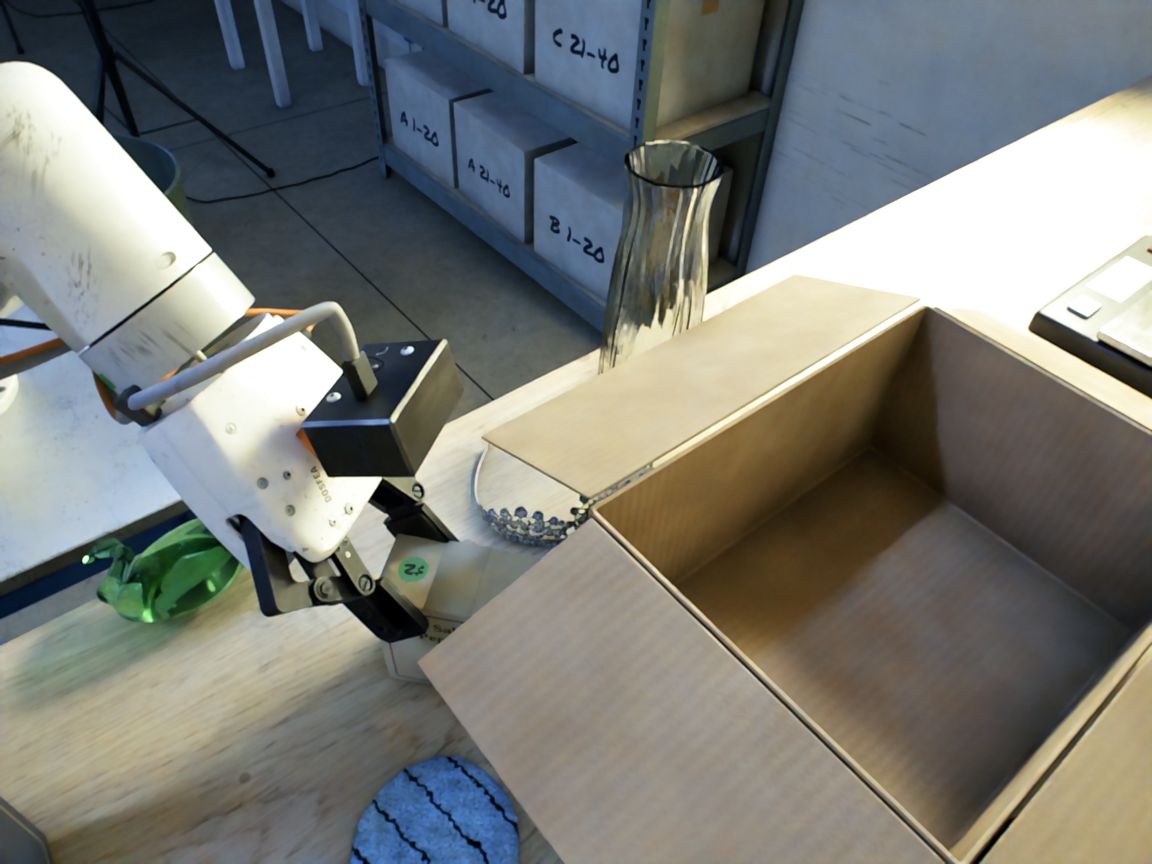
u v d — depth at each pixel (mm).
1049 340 753
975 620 546
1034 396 528
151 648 511
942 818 454
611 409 502
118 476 645
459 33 2088
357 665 509
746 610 545
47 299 342
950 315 556
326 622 529
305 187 2664
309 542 387
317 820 444
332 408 362
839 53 1739
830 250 864
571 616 391
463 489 613
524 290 2313
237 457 369
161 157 1597
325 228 2497
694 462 468
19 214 324
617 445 464
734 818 330
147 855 428
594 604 392
